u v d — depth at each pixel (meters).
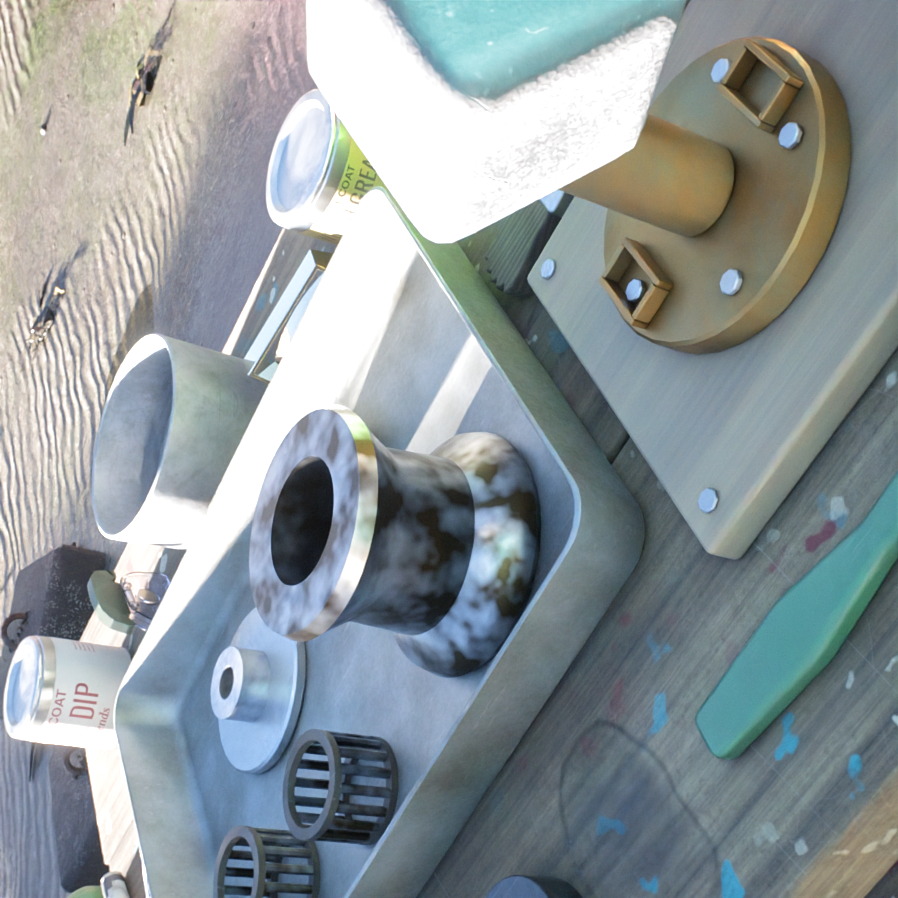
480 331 0.681
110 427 1.022
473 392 0.747
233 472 0.885
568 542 0.586
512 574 0.665
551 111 0.120
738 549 0.561
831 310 0.529
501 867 0.654
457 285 0.721
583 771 0.620
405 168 0.126
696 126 0.590
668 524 0.607
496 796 0.668
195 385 0.925
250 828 0.779
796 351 0.539
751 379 0.556
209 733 0.927
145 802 0.907
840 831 0.501
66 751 5.404
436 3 0.114
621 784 0.598
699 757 0.564
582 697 0.631
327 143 0.836
